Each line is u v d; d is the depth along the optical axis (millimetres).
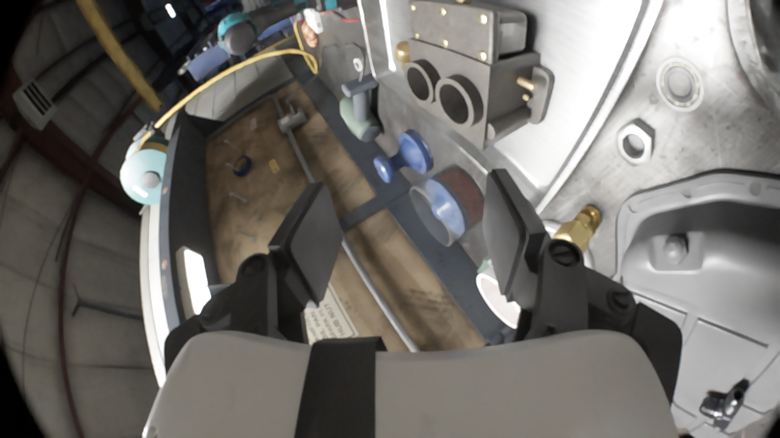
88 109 1254
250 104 1011
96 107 1483
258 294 50
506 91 161
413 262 622
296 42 1453
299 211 75
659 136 94
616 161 143
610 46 91
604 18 81
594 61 111
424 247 630
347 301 584
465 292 570
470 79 158
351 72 600
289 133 837
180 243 490
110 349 897
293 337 62
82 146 1184
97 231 1383
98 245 1357
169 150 601
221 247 669
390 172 477
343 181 747
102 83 1547
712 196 63
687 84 55
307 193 84
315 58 854
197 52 728
